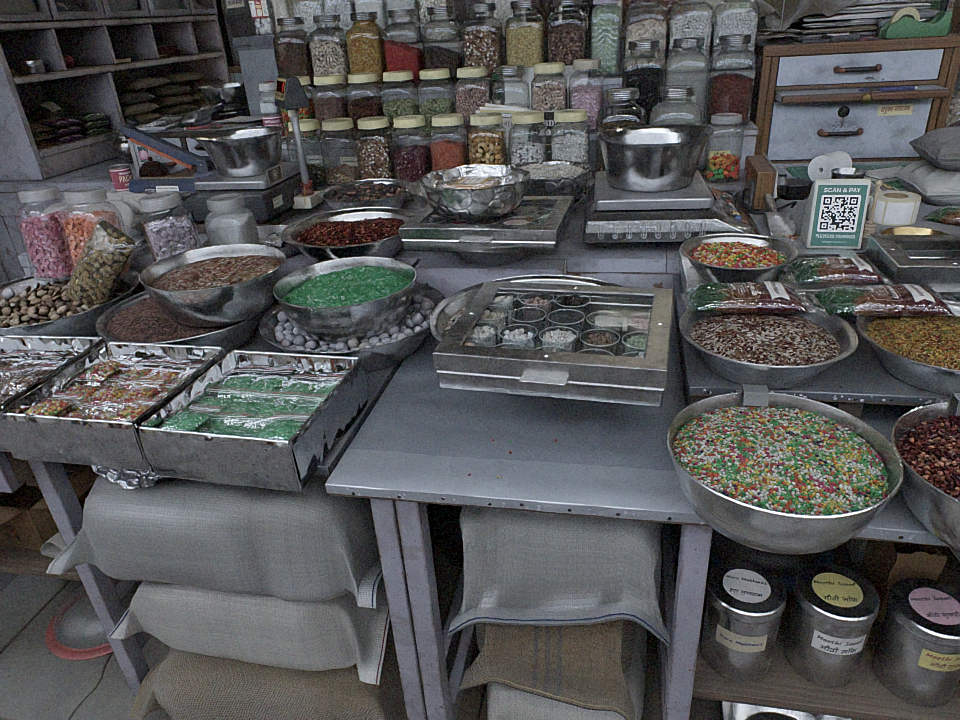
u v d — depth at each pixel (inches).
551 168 63.14
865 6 74.45
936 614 37.22
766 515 27.12
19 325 51.58
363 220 60.63
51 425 38.19
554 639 42.50
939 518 28.08
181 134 90.63
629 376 33.34
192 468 36.64
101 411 41.01
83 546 44.71
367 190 69.21
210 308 46.63
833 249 49.12
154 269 50.97
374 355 45.07
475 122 70.67
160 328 49.37
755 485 29.21
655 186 52.71
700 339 38.16
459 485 35.38
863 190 48.51
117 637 49.14
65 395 42.42
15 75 96.46
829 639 38.41
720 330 38.34
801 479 29.08
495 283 44.34
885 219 54.74
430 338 51.61
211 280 49.68
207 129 90.68
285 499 40.19
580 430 39.22
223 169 66.93
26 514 53.72
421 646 41.46
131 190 82.29
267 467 35.23
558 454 37.26
